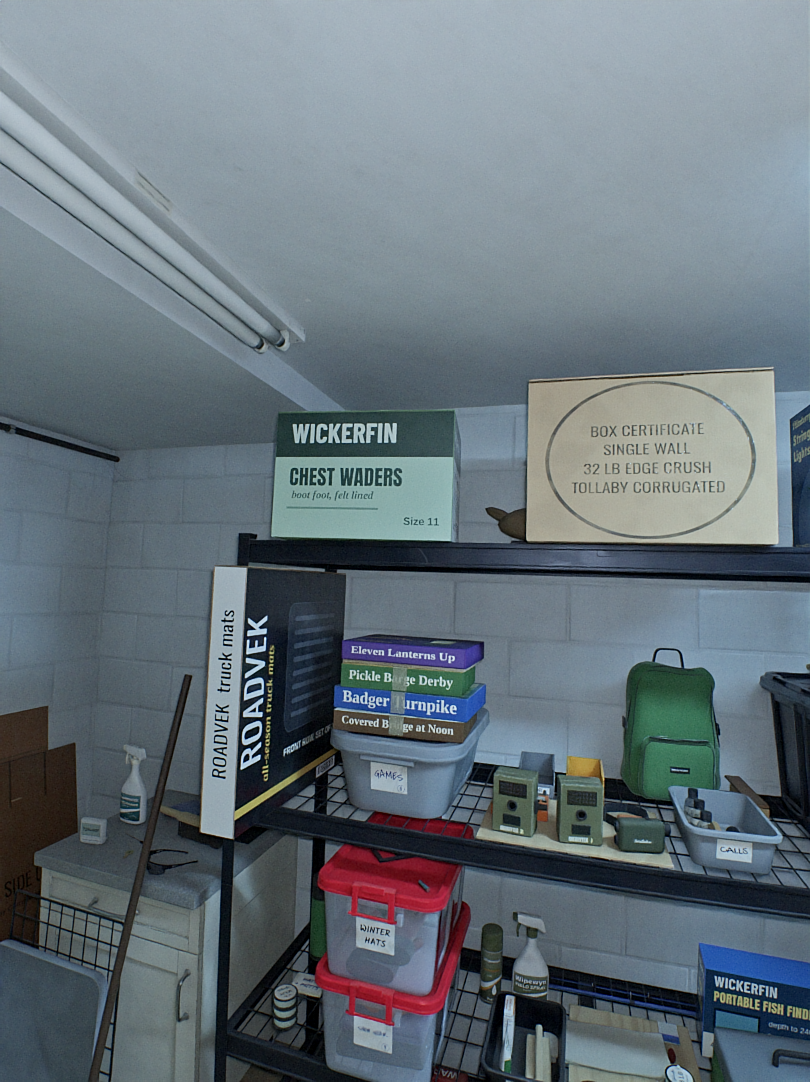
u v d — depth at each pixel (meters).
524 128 0.783
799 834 1.637
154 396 1.746
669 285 1.178
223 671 1.301
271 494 2.276
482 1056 1.299
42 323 1.242
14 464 2.067
